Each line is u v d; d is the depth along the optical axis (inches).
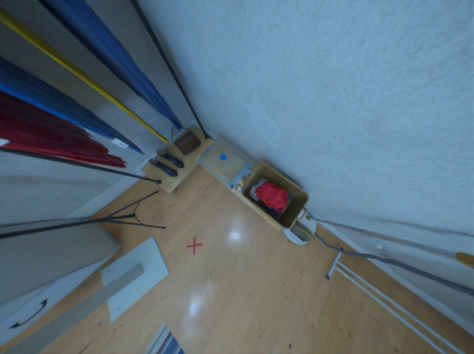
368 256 34.25
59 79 29.78
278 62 16.10
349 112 15.26
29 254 37.58
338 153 20.22
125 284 42.11
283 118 21.74
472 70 10.89
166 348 44.07
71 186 42.33
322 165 24.58
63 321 32.75
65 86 30.51
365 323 46.56
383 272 49.89
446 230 21.66
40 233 41.70
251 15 15.21
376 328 46.49
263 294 46.87
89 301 35.92
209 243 50.45
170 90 43.37
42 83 25.20
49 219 45.69
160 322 45.29
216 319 45.29
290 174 36.46
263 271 48.44
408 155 15.74
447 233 22.02
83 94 32.22
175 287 47.12
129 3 30.16
